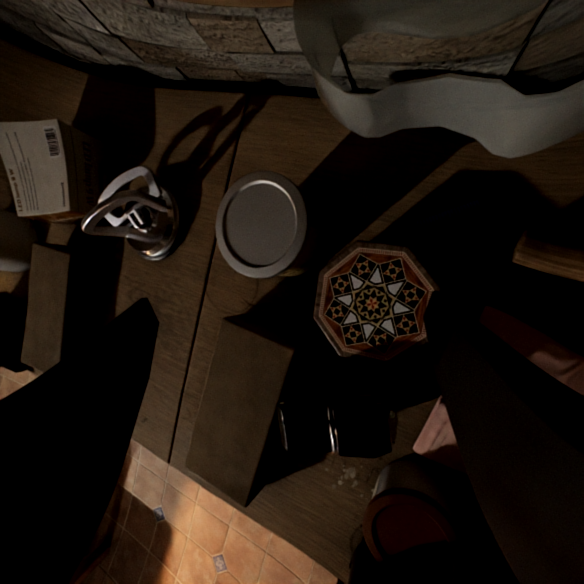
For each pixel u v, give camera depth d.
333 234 0.367
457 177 0.313
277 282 0.399
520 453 0.055
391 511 0.287
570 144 0.280
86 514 0.065
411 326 0.291
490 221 0.303
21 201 0.494
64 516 0.061
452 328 0.072
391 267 0.295
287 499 0.411
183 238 0.454
